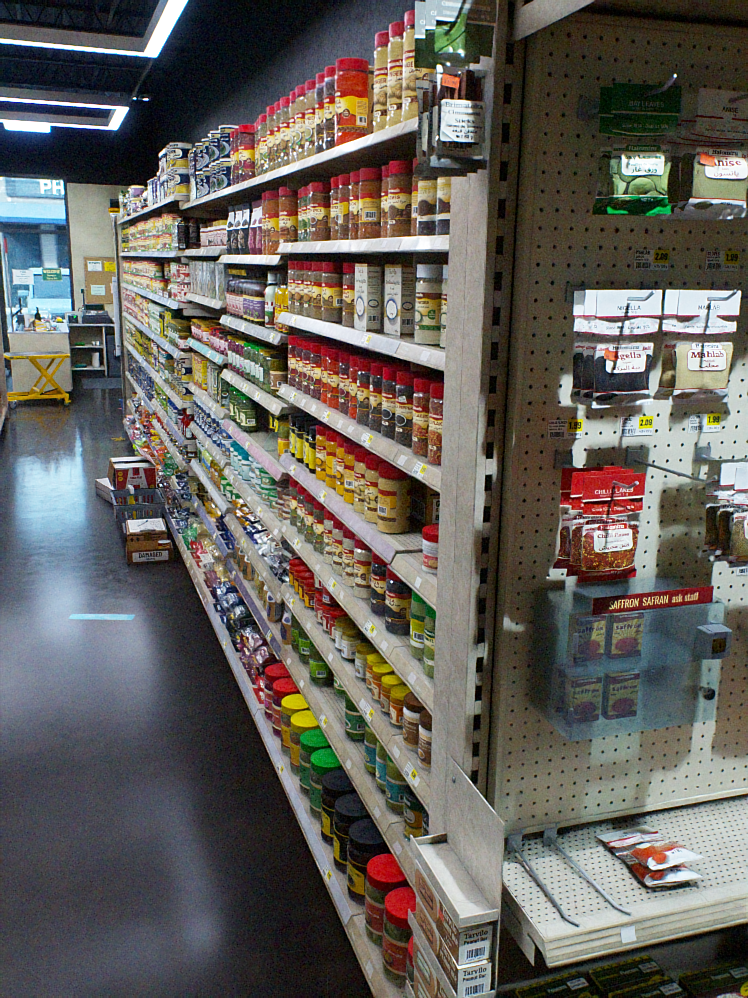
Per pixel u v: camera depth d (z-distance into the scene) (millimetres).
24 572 5587
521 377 1414
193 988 2445
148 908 2736
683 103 1271
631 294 1278
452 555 1567
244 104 8323
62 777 3408
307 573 3335
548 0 1219
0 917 2696
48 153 14841
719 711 1698
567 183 1367
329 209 2854
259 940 2615
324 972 2504
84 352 15008
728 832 1662
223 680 4202
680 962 1860
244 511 4422
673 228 1439
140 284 7909
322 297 2812
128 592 5282
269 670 3517
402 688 2453
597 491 1333
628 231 1416
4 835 3069
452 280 1499
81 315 14708
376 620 2517
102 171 15141
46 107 13737
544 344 1416
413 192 2151
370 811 2568
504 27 1309
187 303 5557
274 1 7062
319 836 2828
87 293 15482
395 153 2470
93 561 5808
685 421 1529
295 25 6543
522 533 1484
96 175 15127
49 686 4120
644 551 1596
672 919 1455
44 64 12733
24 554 5922
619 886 1512
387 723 2465
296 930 2656
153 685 4143
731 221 1468
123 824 3133
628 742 1649
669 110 1232
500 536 1497
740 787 1757
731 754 1731
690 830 1665
